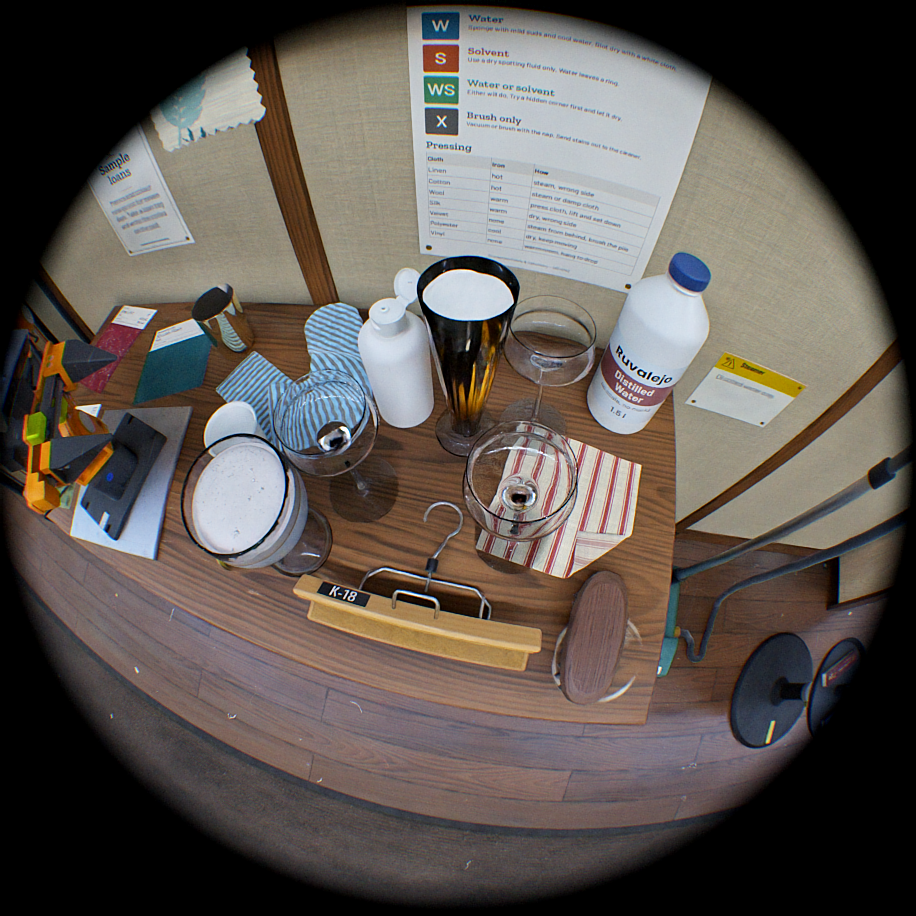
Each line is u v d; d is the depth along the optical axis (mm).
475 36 213
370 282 564
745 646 1071
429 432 512
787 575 1163
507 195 389
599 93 245
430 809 902
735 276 384
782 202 263
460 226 444
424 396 471
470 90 274
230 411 429
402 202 425
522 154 336
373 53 239
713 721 966
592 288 485
